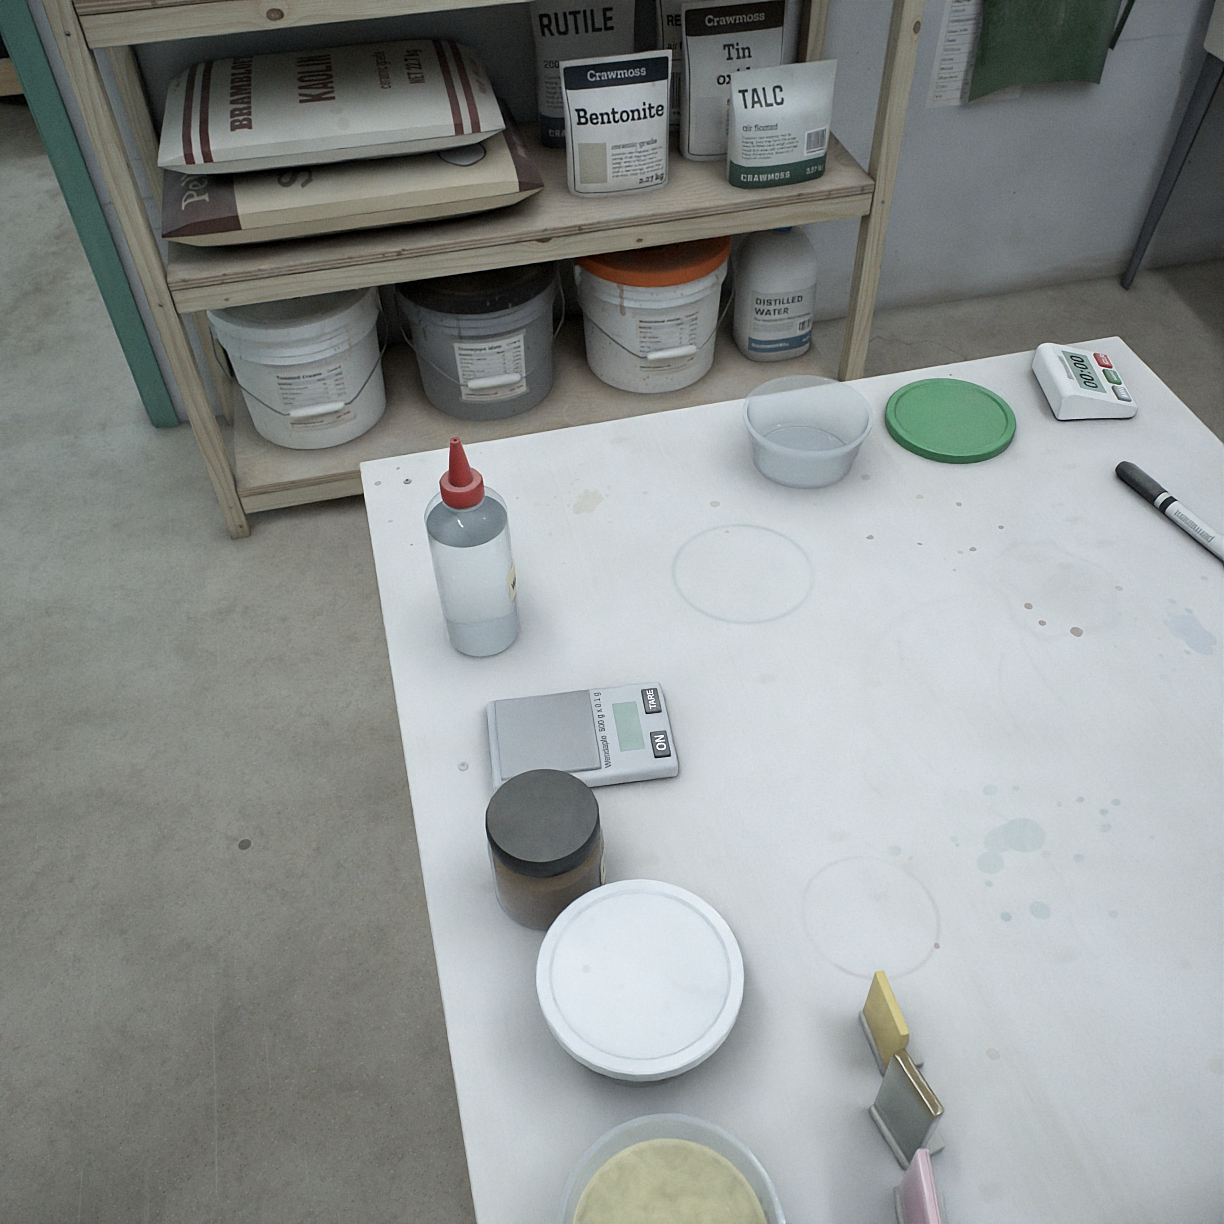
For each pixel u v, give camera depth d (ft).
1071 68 7.838
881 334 8.899
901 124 6.502
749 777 2.688
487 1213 2.058
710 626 3.015
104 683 6.630
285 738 6.337
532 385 7.552
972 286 9.168
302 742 6.316
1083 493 3.346
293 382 7.012
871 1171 2.094
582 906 2.270
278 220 6.072
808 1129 2.146
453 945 2.412
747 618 3.033
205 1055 5.138
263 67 6.340
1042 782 2.664
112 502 7.711
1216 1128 2.135
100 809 6.041
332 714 6.446
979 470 3.424
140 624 6.943
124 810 6.034
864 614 3.035
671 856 2.548
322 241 6.368
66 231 10.220
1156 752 2.716
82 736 6.372
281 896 5.673
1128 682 2.862
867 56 7.611
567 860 2.248
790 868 2.522
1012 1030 2.267
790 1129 2.147
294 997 5.316
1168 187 8.589
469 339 7.106
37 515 7.635
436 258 6.403
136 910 5.635
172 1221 4.674
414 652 2.972
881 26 7.490
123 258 7.367
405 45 6.557
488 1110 2.180
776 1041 2.261
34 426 8.295
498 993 2.338
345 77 6.217
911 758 2.717
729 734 2.774
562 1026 2.105
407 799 6.049
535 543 3.243
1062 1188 2.069
